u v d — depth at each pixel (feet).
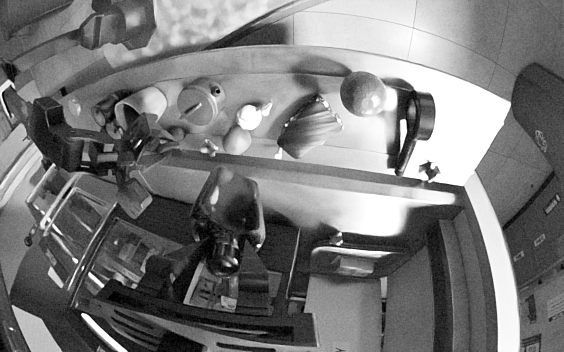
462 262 1.060
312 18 2.723
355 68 0.931
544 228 2.461
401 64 0.834
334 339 1.997
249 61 1.029
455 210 1.254
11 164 2.554
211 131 1.485
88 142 2.239
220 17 1.175
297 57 0.963
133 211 0.757
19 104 0.317
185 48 1.400
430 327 1.141
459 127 0.953
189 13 1.154
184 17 1.181
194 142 1.614
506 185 3.741
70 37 0.639
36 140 0.411
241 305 0.325
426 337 1.121
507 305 0.511
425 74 0.822
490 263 0.764
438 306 1.062
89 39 0.821
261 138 1.428
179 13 1.152
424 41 2.410
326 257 2.155
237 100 1.241
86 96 1.420
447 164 1.180
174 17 1.179
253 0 1.054
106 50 1.411
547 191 2.557
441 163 1.193
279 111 1.243
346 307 2.358
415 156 1.224
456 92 0.813
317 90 1.083
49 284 3.900
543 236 2.429
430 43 2.387
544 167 2.563
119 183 0.731
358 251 1.903
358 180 1.450
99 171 0.667
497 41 1.628
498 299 0.574
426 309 1.327
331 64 0.950
